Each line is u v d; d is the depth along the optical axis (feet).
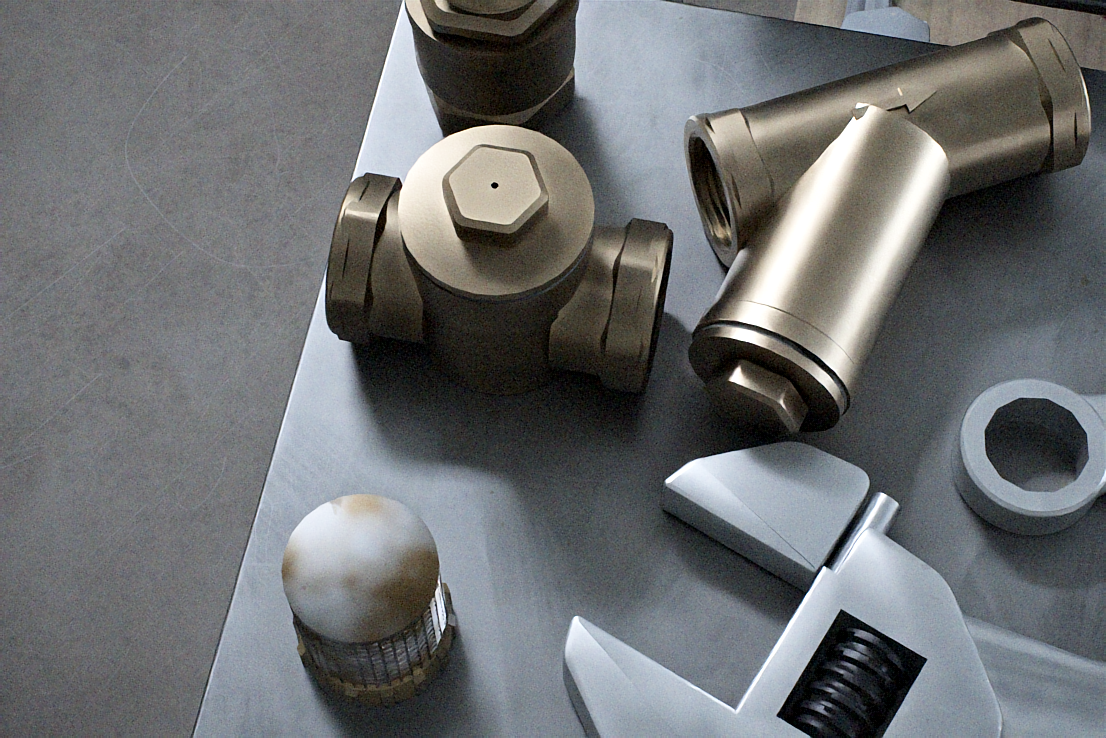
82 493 4.873
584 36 2.059
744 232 1.834
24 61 5.409
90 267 5.138
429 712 1.757
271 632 1.789
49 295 5.105
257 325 5.064
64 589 4.768
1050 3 2.045
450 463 1.857
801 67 2.040
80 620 4.735
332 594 1.636
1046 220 1.962
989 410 1.822
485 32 1.840
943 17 4.588
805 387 1.775
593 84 2.034
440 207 1.738
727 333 1.766
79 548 4.812
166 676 4.675
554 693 1.763
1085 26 4.574
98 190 5.235
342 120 5.321
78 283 5.119
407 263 1.800
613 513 1.835
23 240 5.174
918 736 1.685
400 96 2.029
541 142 1.770
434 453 1.862
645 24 2.064
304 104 5.344
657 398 1.884
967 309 1.921
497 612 1.795
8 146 5.295
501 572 1.812
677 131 2.009
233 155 5.278
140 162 5.271
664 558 1.816
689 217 1.967
